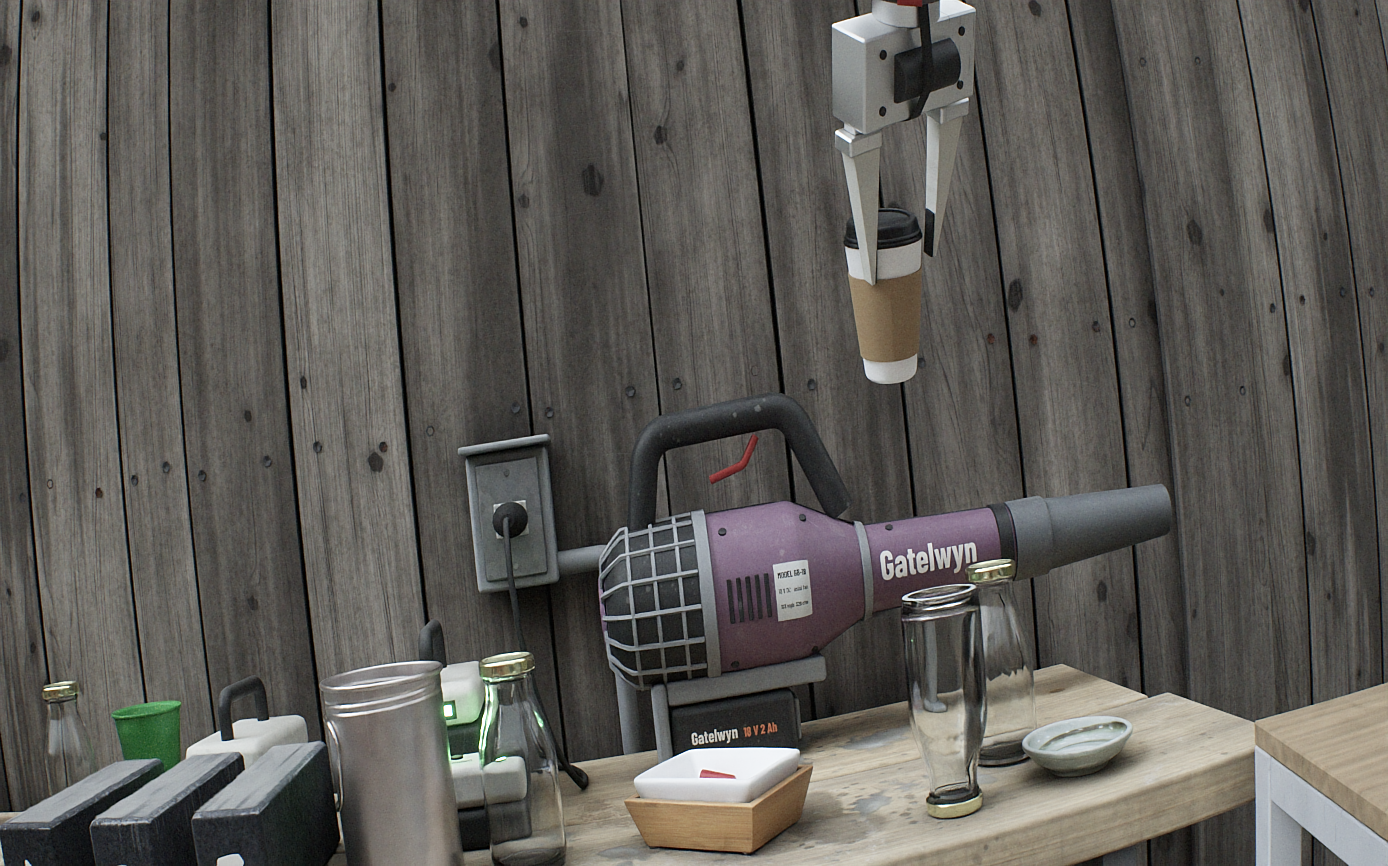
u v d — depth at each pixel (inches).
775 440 49.70
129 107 47.75
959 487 50.40
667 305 49.54
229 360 47.88
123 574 47.14
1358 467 52.39
